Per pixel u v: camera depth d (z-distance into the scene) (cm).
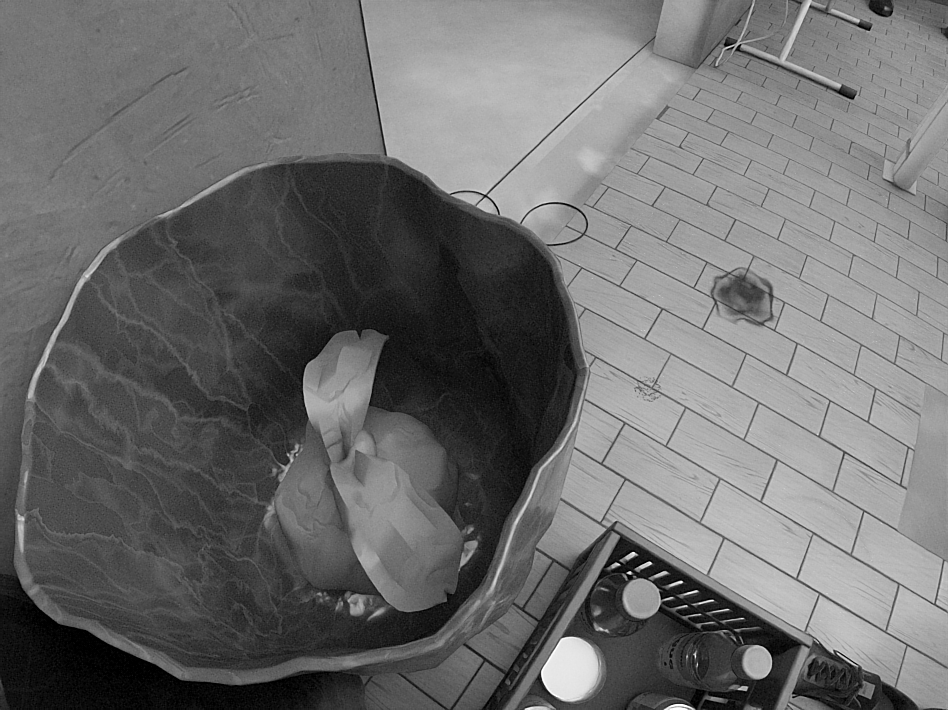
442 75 132.6
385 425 37.6
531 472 18.1
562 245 98.2
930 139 95.1
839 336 86.8
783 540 68.6
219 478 38.8
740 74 135.1
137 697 19.3
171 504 30.3
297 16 28.4
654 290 92.4
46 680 15.4
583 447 77.0
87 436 23.4
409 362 45.6
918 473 72.5
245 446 42.6
